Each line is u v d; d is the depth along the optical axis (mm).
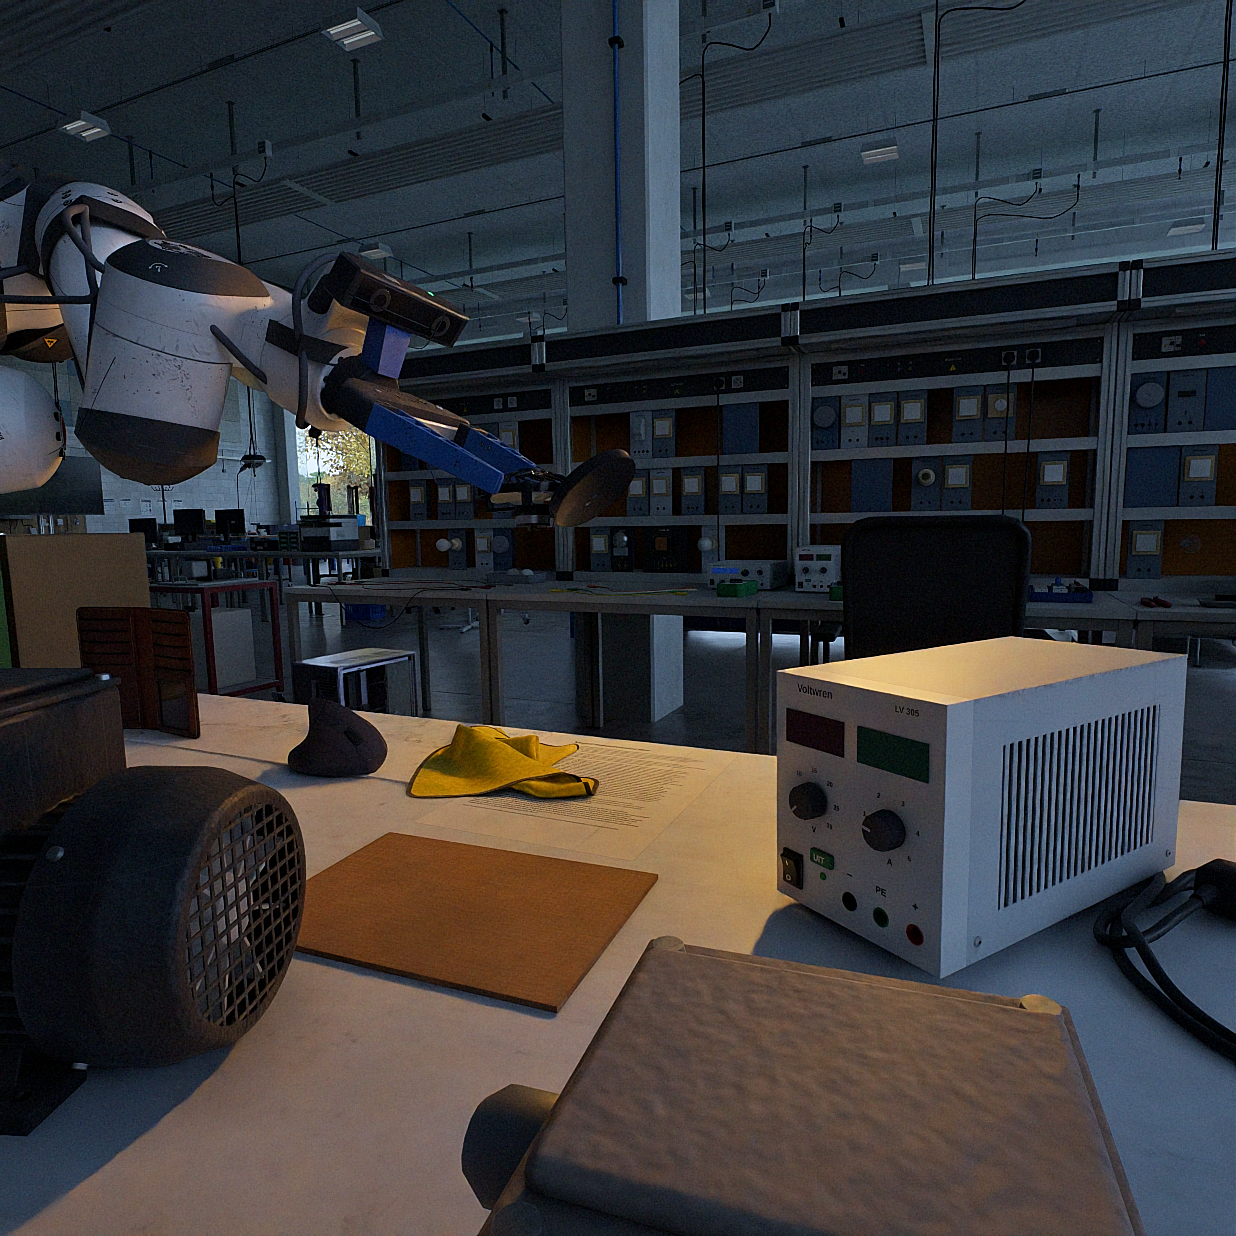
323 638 7123
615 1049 136
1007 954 465
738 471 3161
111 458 597
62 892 329
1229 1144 321
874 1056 133
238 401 23006
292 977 454
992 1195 105
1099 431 2621
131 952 325
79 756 396
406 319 609
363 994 436
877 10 8795
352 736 810
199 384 598
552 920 507
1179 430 2544
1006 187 13616
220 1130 338
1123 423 2591
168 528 11621
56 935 323
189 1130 338
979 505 3038
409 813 710
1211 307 2354
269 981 424
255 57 9131
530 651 6221
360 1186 309
